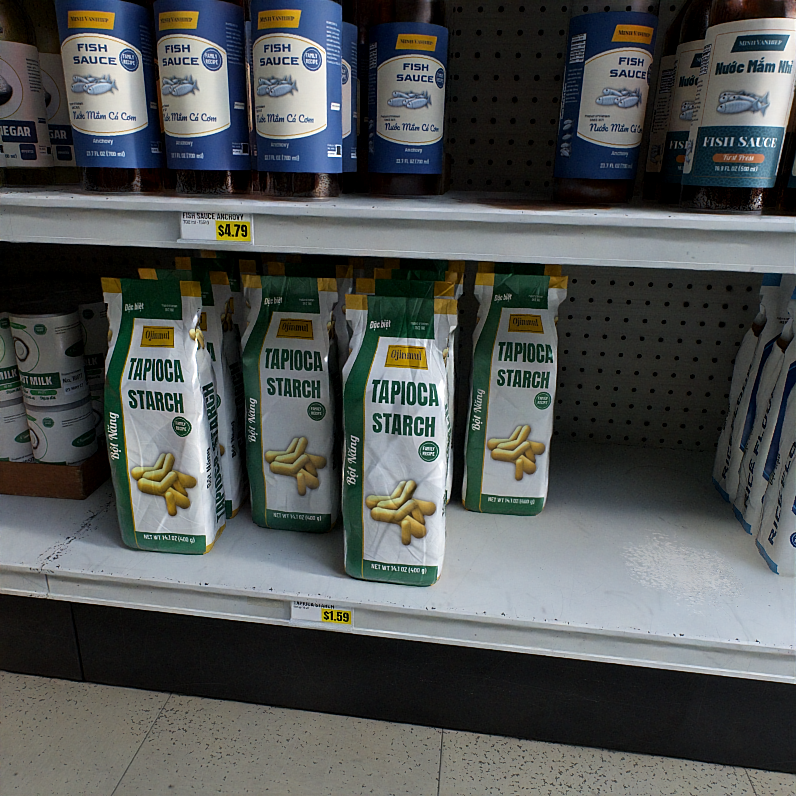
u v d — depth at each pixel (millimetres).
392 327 567
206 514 649
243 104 539
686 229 477
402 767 642
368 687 679
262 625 670
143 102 540
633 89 524
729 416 796
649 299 886
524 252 499
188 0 493
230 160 540
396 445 574
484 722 673
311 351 641
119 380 610
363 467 584
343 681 680
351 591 617
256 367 650
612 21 507
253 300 655
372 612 613
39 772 628
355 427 576
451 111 841
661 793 621
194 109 519
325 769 638
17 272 1002
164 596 641
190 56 506
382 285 633
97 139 533
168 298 604
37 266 994
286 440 670
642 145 824
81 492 764
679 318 889
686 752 650
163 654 703
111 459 634
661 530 733
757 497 710
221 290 668
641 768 647
